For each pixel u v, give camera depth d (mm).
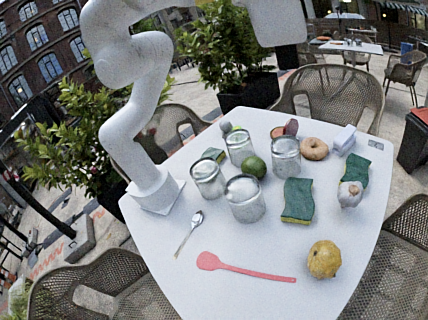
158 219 443
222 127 631
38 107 3467
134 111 382
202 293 261
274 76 2170
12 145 4290
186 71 7564
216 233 361
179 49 1460
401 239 314
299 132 526
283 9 91
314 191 352
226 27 1604
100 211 1709
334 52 3547
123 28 174
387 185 268
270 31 108
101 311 755
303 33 106
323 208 313
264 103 2183
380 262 314
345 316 249
